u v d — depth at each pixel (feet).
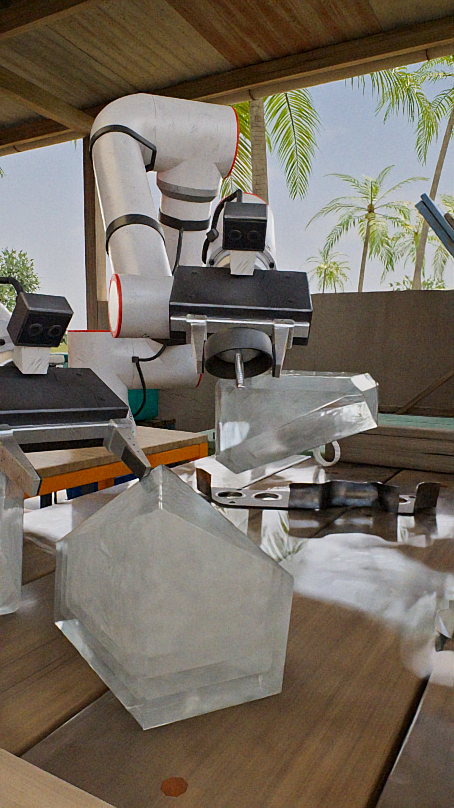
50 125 12.132
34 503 11.599
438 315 8.450
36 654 1.326
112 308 2.451
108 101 11.391
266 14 8.424
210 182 3.307
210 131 3.160
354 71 9.415
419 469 3.210
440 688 1.206
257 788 0.934
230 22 8.644
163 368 3.844
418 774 0.967
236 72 9.932
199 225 3.447
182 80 10.475
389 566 1.856
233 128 3.202
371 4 8.167
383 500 2.437
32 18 8.215
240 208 1.858
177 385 3.978
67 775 0.959
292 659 1.312
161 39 9.179
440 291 8.427
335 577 1.767
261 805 0.900
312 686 1.210
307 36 8.953
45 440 1.611
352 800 0.911
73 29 8.994
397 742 1.074
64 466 3.080
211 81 10.184
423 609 1.561
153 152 3.115
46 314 1.629
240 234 1.886
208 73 10.219
